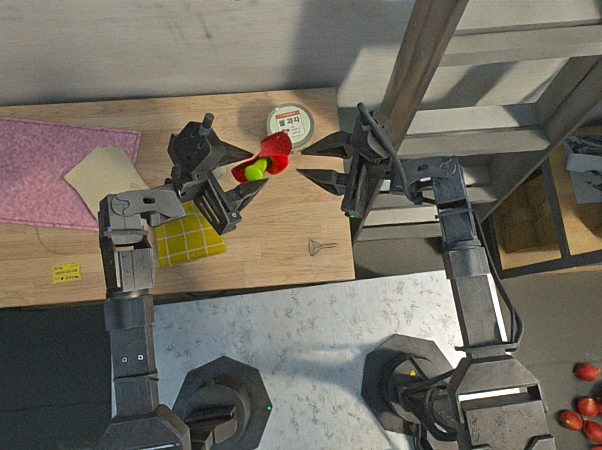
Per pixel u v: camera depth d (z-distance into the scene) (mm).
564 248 1243
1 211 904
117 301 448
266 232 901
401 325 905
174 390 872
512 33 664
